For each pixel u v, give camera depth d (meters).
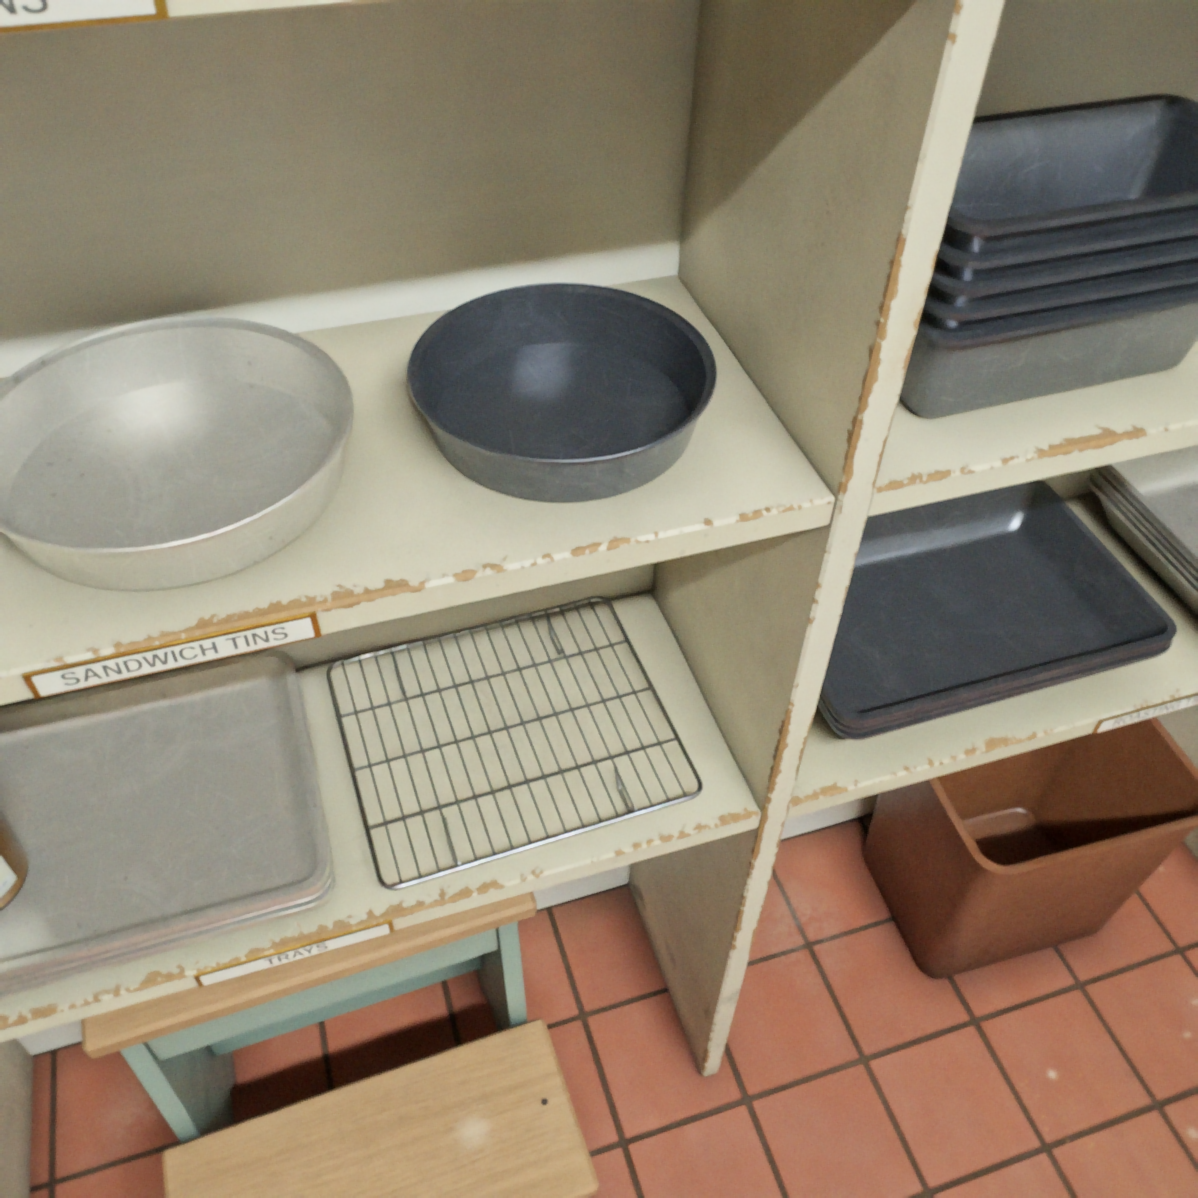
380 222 0.694
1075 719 0.933
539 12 0.635
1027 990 1.347
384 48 0.623
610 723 0.918
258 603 0.555
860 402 0.573
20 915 0.757
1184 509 1.081
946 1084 1.266
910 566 1.026
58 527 0.586
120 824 0.808
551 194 0.718
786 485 0.629
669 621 0.995
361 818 0.826
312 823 0.792
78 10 0.340
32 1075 1.246
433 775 0.878
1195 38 0.791
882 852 1.394
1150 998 1.343
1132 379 0.710
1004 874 1.120
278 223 0.674
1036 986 1.351
